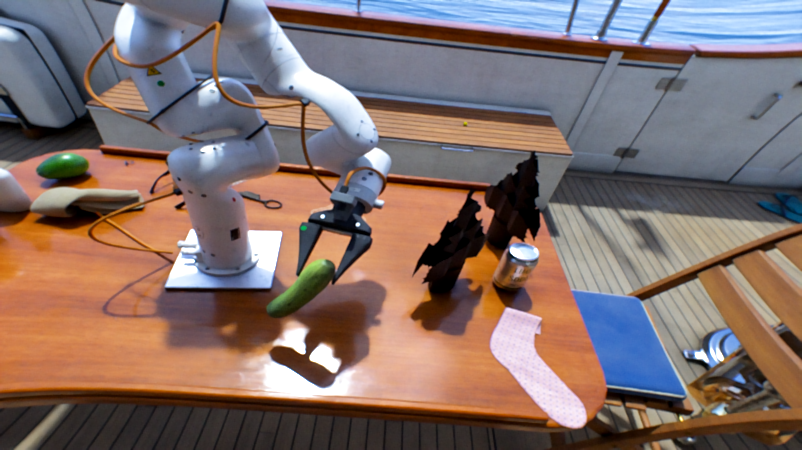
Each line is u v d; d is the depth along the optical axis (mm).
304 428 1349
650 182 2816
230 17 610
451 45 2296
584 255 2160
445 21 2282
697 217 2542
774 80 2409
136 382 701
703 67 2352
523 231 948
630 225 2409
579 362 818
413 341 815
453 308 890
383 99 2429
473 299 915
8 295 813
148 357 736
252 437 1313
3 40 2141
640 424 1480
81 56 2425
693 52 2278
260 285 874
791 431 1271
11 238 924
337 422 1374
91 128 2639
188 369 726
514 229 966
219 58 2393
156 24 692
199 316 812
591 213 2465
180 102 684
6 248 901
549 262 1036
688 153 2741
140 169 1168
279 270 925
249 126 756
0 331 757
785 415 924
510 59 2342
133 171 1157
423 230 1084
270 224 1042
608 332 1163
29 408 1341
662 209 2573
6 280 839
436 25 2213
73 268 874
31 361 718
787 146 2697
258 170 765
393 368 766
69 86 2462
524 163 929
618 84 2426
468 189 1258
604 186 2721
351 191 736
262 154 757
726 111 2532
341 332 814
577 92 2467
